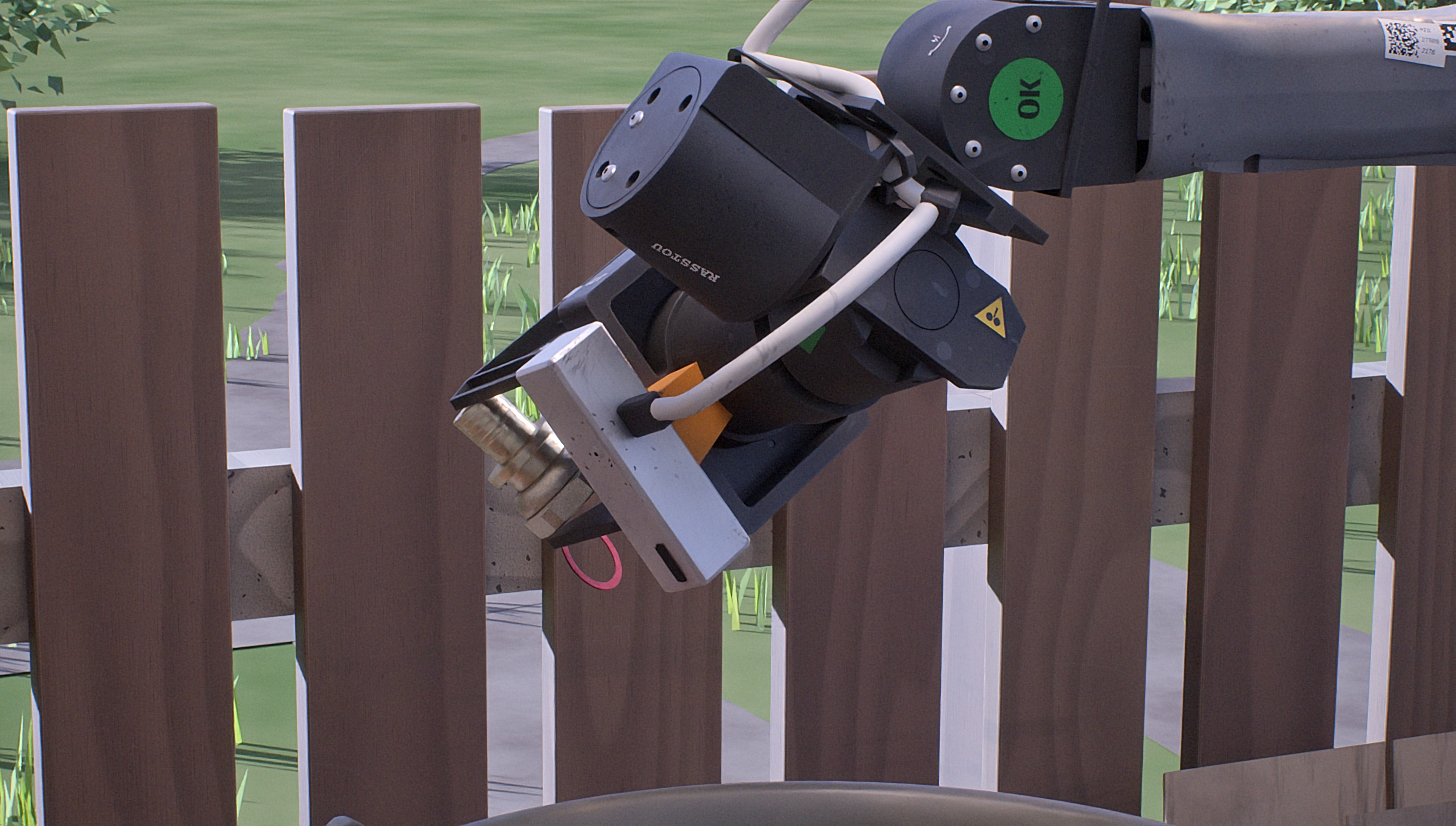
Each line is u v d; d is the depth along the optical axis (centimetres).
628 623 155.1
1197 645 171.0
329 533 147.4
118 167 139.7
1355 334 854.4
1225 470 169.0
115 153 139.5
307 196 143.7
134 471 142.7
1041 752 167.3
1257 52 93.6
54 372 140.2
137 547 143.4
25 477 141.5
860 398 93.5
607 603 154.4
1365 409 174.7
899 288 90.5
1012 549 164.0
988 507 165.2
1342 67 94.8
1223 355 167.4
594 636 154.4
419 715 151.2
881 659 161.9
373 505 148.1
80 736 144.0
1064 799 168.6
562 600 153.3
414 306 147.0
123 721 144.8
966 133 91.1
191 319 142.5
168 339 142.2
